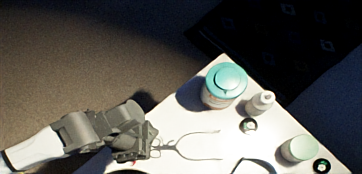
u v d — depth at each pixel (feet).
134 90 6.405
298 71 6.570
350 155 6.526
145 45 6.479
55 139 2.519
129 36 6.476
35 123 6.267
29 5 6.421
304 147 3.497
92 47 6.424
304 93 6.569
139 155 2.988
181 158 3.716
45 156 2.523
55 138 2.519
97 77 6.388
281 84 6.535
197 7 6.585
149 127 3.206
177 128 3.737
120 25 6.482
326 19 6.686
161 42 6.499
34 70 6.337
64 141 2.573
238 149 3.755
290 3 6.672
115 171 2.710
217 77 3.244
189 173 3.708
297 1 6.682
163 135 3.724
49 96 6.316
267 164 3.759
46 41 6.388
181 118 3.748
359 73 6.655
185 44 6.520
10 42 6.352
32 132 6.253
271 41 6.596
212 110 3.772
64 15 6.441
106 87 6.382
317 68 6.592
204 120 3.759
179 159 3.714
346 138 6.546
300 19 6.659
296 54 6.602
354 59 6.670
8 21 6.379
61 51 6.389
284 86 6.533
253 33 6.589
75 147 2.514
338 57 6.630
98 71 6.397
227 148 3.749
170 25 6.532
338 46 6.647
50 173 6.216
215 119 3.766
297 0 6.684
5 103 6.266
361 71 6.660
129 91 6.399
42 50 6.372
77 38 6.422
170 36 6.516
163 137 3.722
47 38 6.393
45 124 6.275
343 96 6.604
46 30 6.403
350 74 6.644
